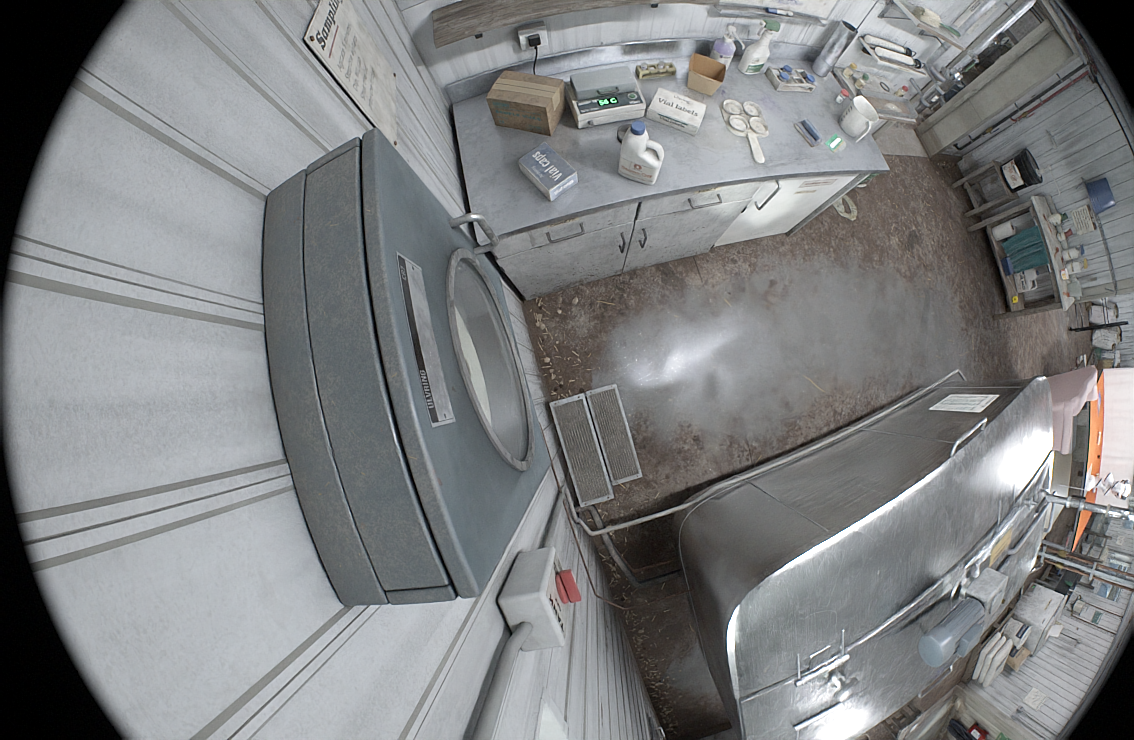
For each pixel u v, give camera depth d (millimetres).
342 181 195
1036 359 1875
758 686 667
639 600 1790
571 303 1855
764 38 805
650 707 1587
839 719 653
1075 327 1910
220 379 146
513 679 387
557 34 810
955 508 683
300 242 194
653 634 1786
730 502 1185
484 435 300
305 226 194
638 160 853
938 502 685
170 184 93
